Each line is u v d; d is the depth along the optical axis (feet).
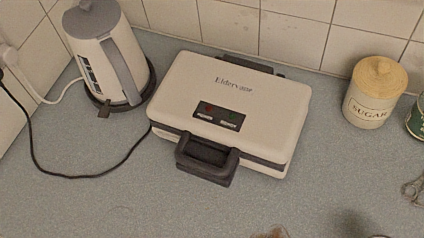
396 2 2.372
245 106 2.558
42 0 2.884
